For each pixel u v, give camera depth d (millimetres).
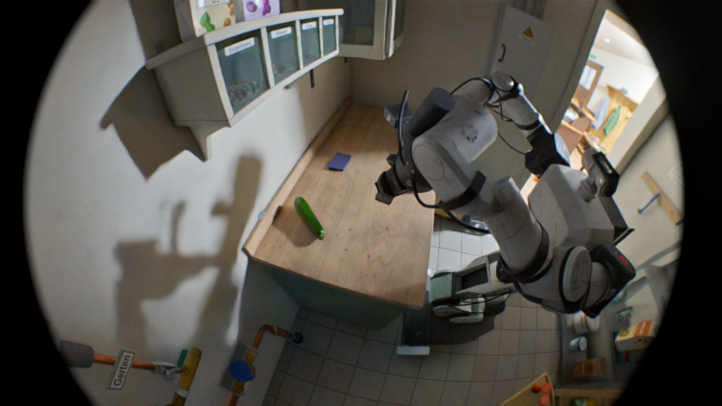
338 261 680
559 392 629
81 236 141
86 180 146
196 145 387
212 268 510
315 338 1217
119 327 194
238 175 561
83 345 90
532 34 617
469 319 991
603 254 223
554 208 378
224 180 509
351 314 1028
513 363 974
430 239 731
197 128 347
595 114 2289
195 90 236
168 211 344
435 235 1727
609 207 290
